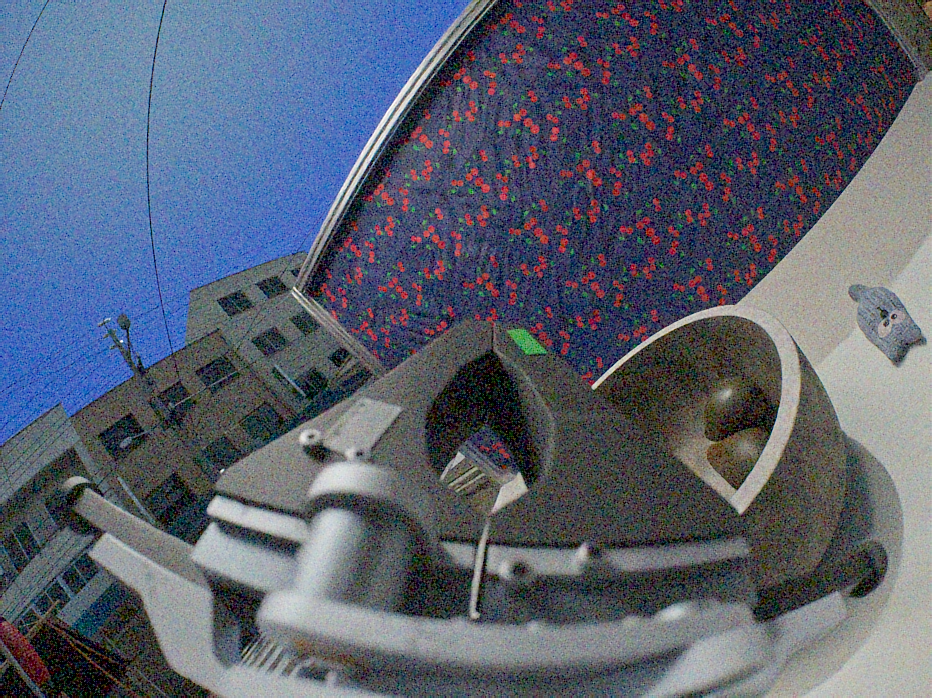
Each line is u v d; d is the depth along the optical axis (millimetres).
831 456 143
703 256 554
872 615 83
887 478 141
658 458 56
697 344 346
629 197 563
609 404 72
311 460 54
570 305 687
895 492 126
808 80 310
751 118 407
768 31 300
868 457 173
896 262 213
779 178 431
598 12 419
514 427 92
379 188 715
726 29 341
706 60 392
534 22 467
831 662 87
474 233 692
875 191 279
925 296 154
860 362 234
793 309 397
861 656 67
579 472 54
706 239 539
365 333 889
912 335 157
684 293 595
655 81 450
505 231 670
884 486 141
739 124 423
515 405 90
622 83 474
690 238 551
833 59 251
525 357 91
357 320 881
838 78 267
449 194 674
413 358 88
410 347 860
